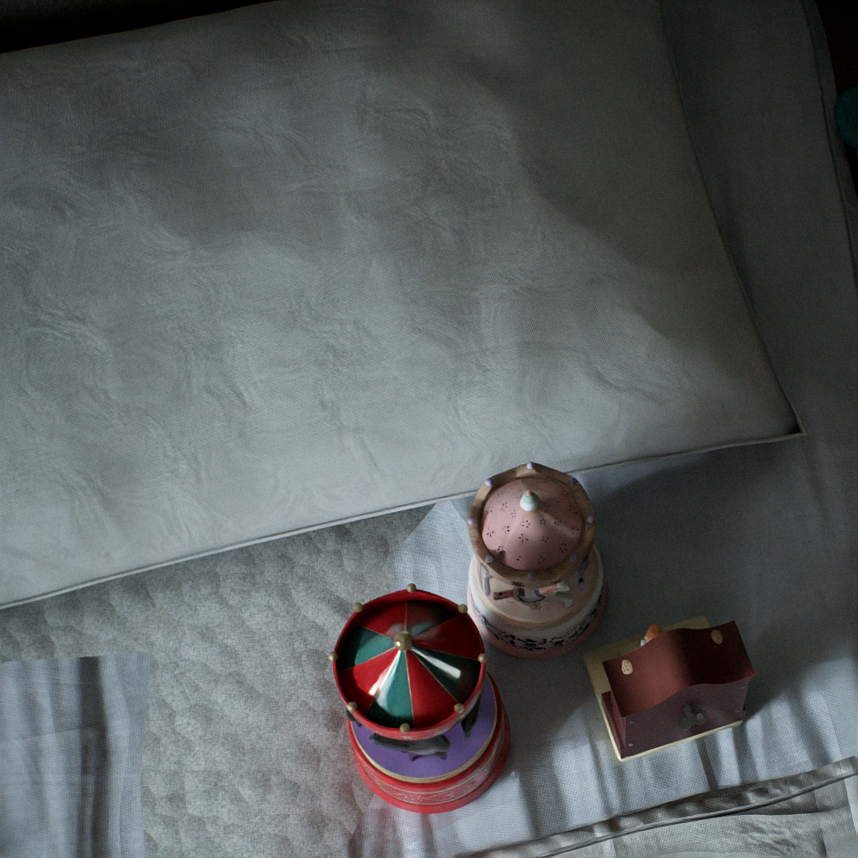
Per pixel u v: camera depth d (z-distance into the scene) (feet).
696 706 4.747
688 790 4.964
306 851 4.893
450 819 4.928
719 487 5.230
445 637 4.422
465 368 4.851
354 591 5.113
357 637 4.460
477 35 5.150
